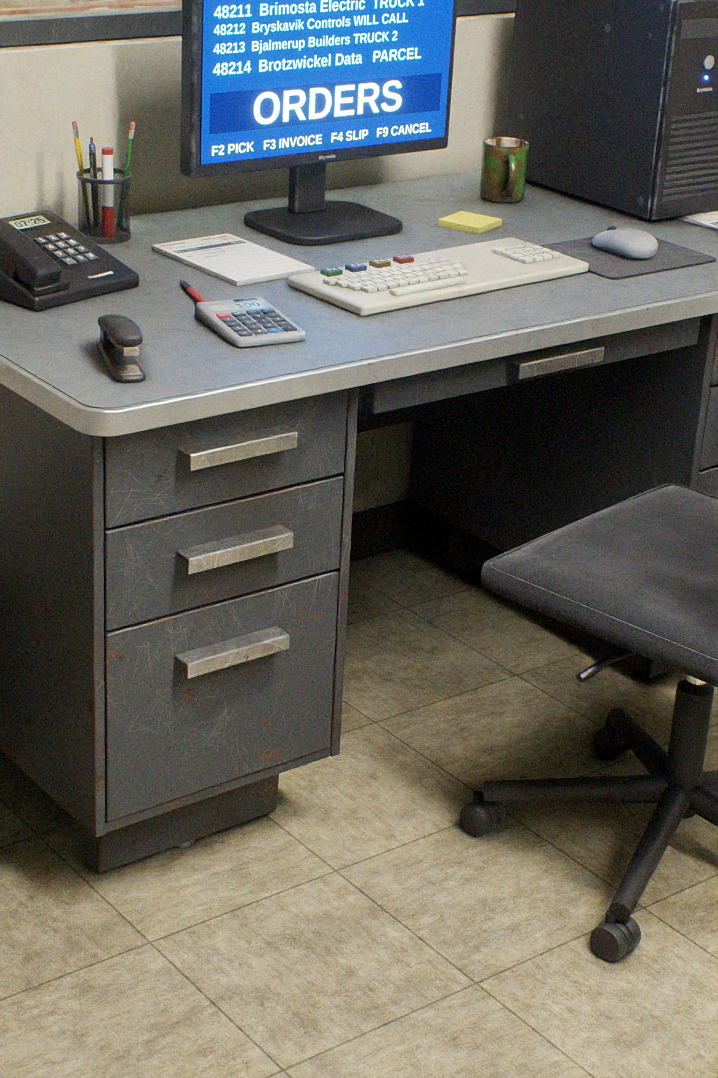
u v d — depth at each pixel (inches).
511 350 100.83
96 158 117.08
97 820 97.21
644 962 98.78
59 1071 88.76
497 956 98.62
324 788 112.88
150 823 103.61
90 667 93.83
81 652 94.28
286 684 101.99
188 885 103.05
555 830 109.95
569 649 131.15
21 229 104.62
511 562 100.42
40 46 113.33
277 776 108.30
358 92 116.01
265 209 119.23
